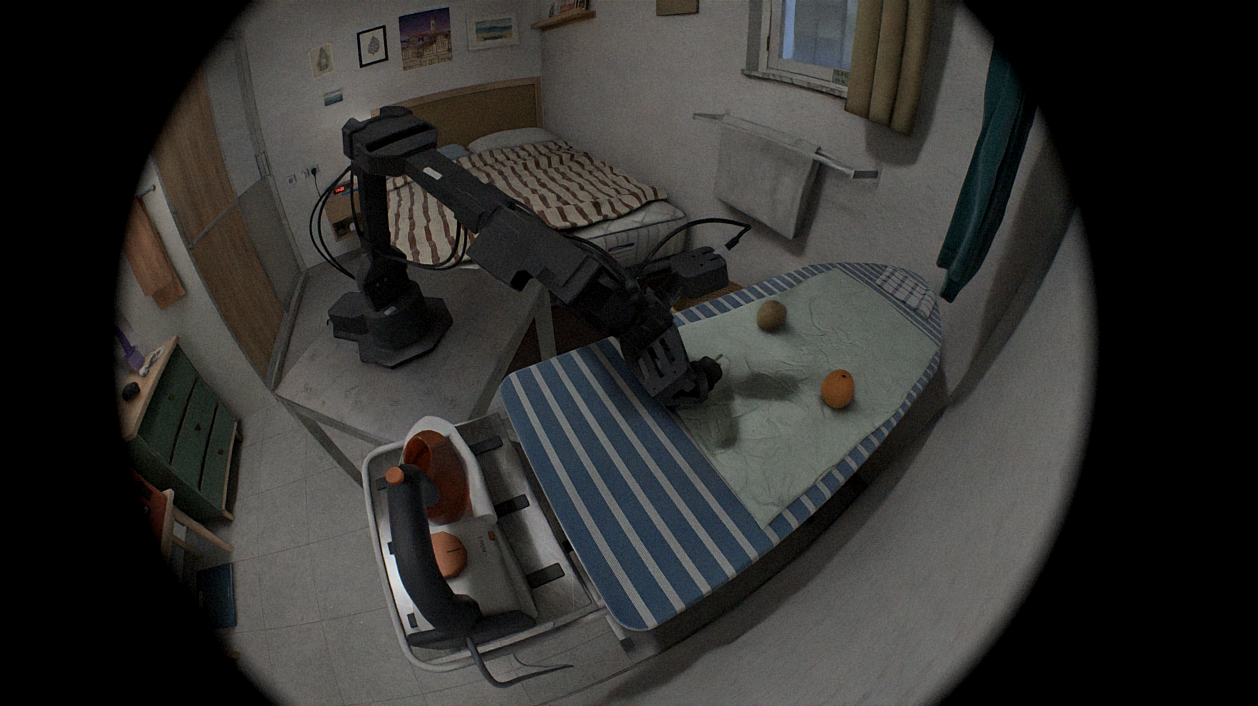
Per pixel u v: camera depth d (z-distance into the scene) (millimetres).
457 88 2198
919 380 464
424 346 631
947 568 107
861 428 407
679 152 1523
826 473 366
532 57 2319
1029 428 117
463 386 574
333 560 950
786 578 658
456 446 370
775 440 406
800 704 99
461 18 1849
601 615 291
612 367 500
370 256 525
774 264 1290
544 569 308
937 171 604
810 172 940
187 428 806
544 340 912
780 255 1247
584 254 317
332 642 711
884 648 93
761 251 1327
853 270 711
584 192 1647
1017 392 179
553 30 2020
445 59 2009
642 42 1380
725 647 369
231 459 1162
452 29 1880
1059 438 75
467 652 800
